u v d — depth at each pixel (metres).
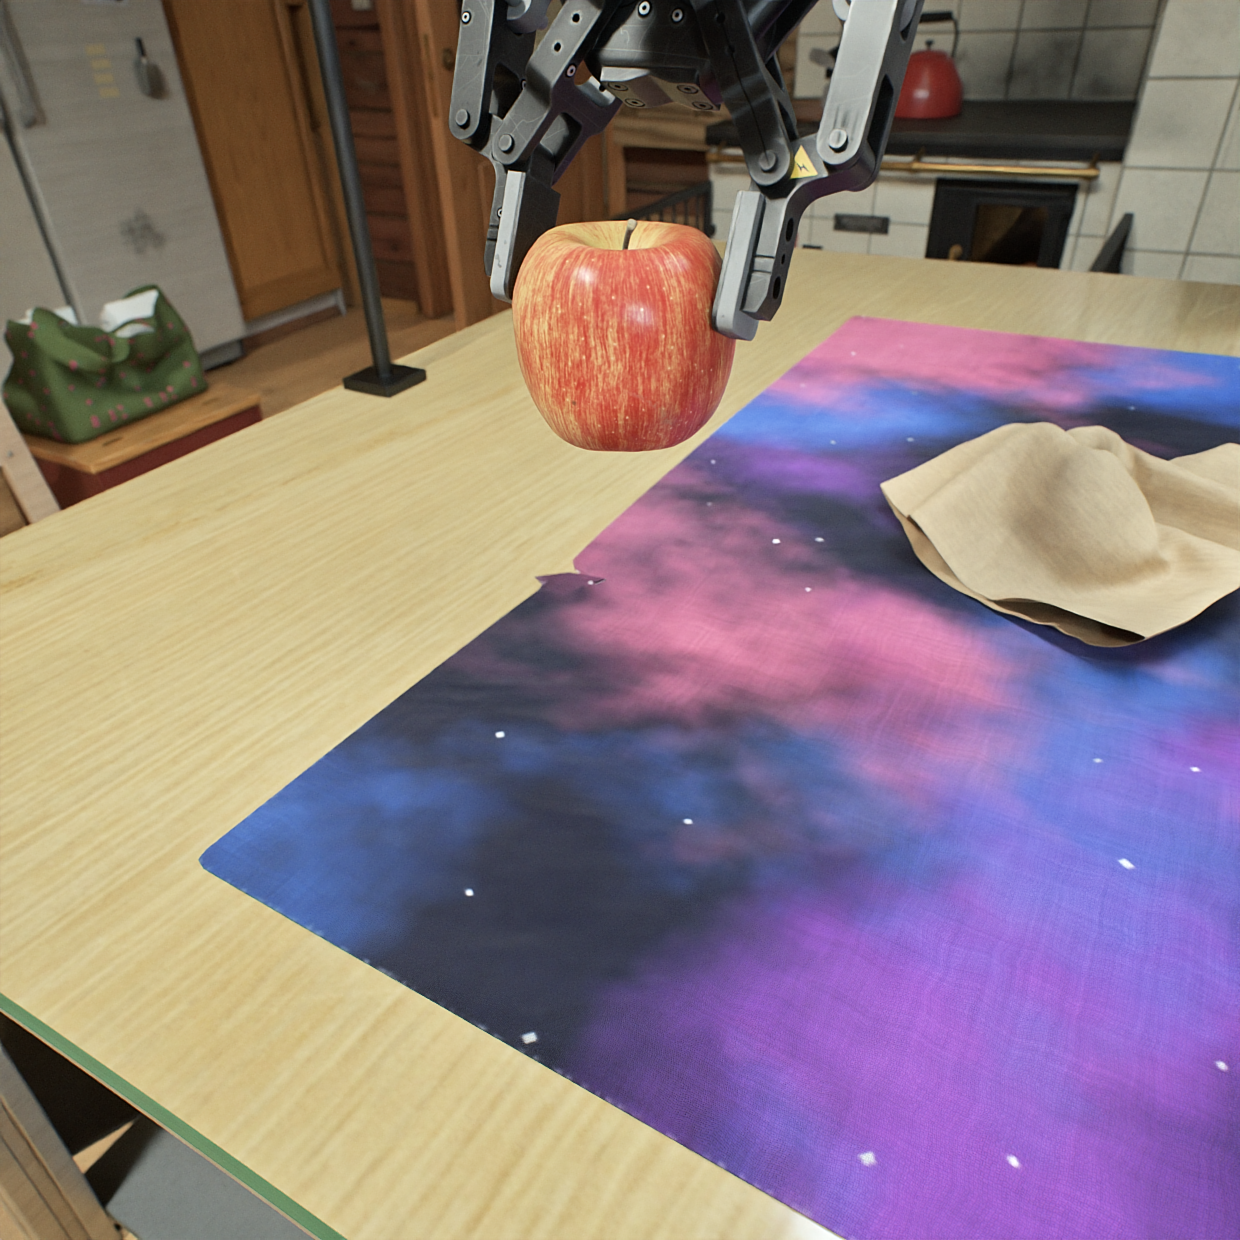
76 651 0.597
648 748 0.503
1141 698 0.525
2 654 0.597
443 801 0.475
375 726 0.525
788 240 0.278
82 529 0.732
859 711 0.523
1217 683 0.534
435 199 3.853
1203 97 1.835
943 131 2.170
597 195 3.354
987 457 0.635
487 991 0.386
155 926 0.420
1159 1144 0.331
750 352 1.024
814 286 1.225
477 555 0.681
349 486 0.781
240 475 0.805
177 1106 0.353
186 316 3.344
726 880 0.429
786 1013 0.374
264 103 3.527
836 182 0.268
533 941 0.405
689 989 0.384
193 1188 0.923
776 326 1.095
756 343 1.048
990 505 0.633
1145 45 2.362
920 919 0.408
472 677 0.559
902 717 0.517
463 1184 0.327
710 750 0.500
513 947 0.403
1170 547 0.602
